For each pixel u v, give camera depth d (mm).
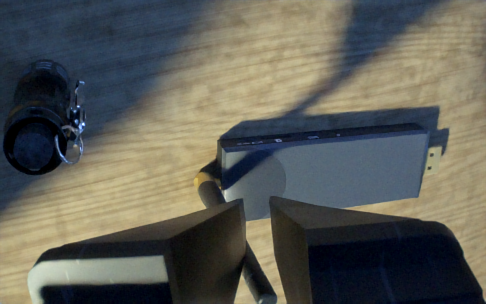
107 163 208
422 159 236
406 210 260
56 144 139
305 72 216
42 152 136
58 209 210
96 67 192
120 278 100
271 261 250
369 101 229
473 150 258
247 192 217
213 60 203
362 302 87
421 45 225
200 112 210
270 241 245
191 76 203
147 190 218
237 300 254
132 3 186
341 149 221
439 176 258
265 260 248
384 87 228
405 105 235
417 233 94
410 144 230
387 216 106
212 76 206
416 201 260
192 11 194
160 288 100
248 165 212
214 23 198
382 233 96
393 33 219
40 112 141
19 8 176
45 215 210
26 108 141
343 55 217
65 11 181
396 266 96
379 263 96
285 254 137
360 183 231
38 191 205
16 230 209
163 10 190
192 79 204
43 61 182
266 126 221
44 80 165
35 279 101
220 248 139
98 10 184
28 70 175
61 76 176
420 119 241
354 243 95
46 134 138
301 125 225
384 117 235
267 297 151
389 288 90
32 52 183
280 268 153
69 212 212
